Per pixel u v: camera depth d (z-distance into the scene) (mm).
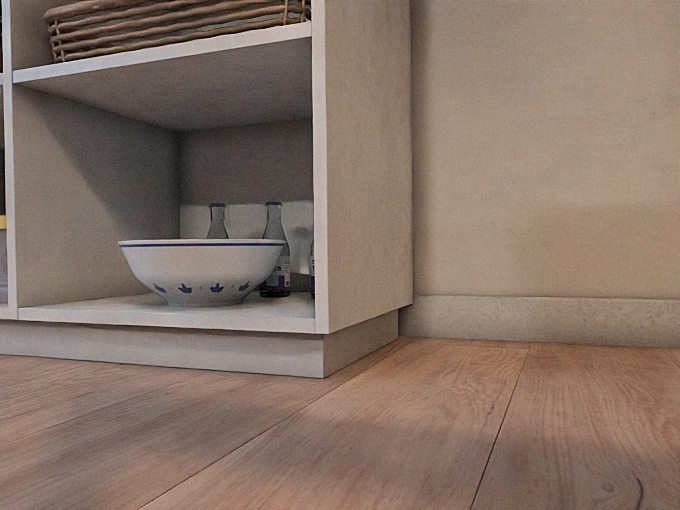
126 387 678
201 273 784
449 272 1036
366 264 802
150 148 1129
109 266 1026
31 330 884
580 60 950
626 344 925
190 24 771
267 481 397
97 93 908
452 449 457
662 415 542
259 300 937
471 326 1012
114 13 811
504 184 998
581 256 957
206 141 1188
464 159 1022
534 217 982
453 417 543
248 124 1142
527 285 989
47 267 904
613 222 938
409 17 1027
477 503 360
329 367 728
